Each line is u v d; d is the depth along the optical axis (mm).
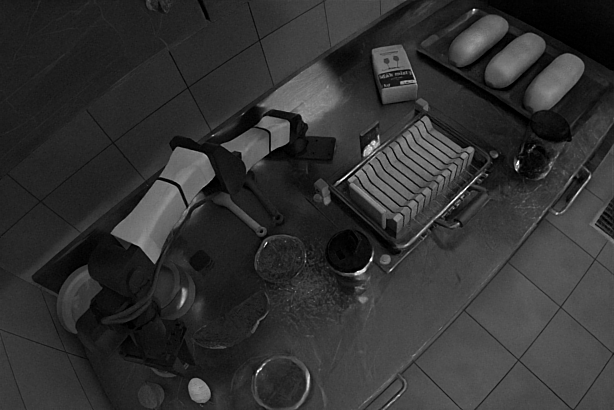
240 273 863
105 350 497
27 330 703
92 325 487
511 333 1494
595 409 1276
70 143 726
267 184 970
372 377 714
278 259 866
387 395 1461
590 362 1369
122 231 532
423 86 1056
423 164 890
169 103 836
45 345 730
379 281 807
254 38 875
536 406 1334
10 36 275
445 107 1008
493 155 900
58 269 856
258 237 901
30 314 757
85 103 366
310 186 948
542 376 1385
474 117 978
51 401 612
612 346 1378
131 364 792
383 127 1004
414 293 782
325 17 975
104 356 503
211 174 632
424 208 866
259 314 798
